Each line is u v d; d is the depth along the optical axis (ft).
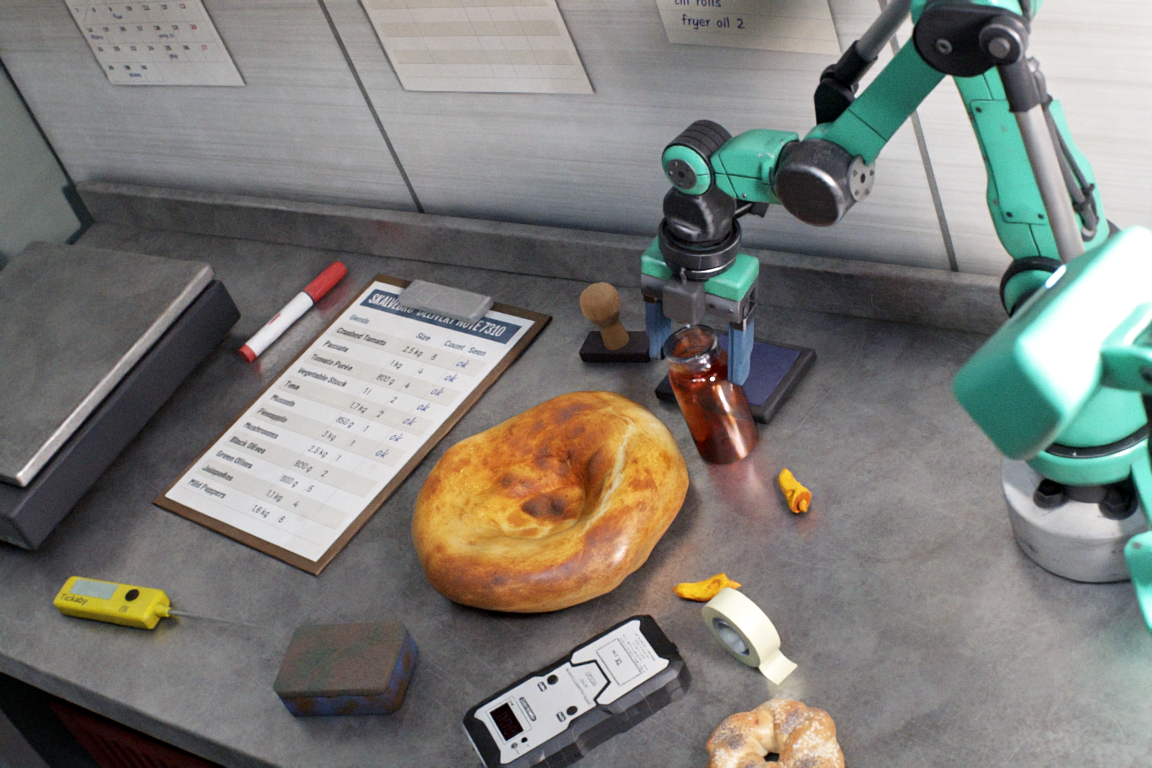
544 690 4.018
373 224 5.618
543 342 5.108
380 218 5.584
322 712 4.277
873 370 4.563
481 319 5.260
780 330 4.802
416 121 5.262
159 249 6.257
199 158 6.036
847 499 4.259
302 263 5.858
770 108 4.468
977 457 4.216
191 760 6.025
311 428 5.142
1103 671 3.636
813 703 3.839
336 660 4.269
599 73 4.705
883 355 4.593
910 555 4.060
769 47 4.307
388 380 5.190
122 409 5.299
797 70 4.327
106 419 5.253
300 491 4.944
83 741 6.579
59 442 5.134
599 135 4.882
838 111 3.753
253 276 5.902
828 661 3.912
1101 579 3.798
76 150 6.446
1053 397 2.243
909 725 3.708
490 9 4.730
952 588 3.946
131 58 5.800
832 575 4.096
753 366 4.663
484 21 4.776
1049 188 3.142
